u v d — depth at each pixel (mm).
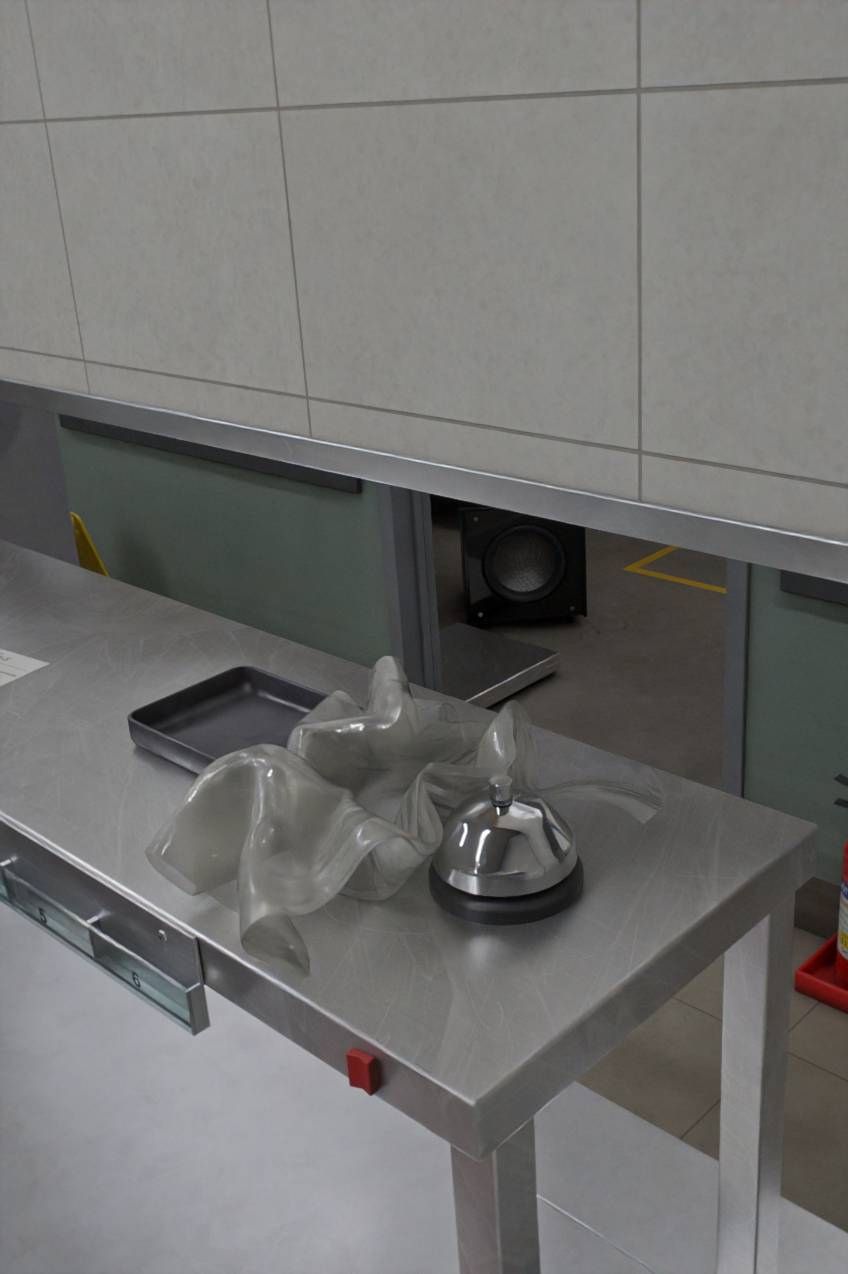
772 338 716
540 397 841
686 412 769
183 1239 1102
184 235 1039
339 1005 658
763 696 2866
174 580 4358
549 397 836
